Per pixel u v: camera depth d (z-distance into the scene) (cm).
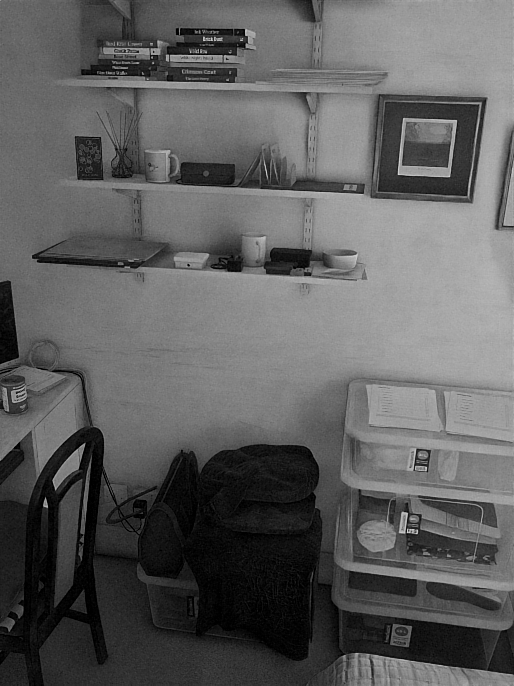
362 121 203.9
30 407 221.1
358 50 197.1
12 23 210.5
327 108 204.2
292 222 218.2
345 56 198.3
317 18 192.2
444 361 226.4
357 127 204.7
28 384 234.0
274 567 213.5
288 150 210.5
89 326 243.7
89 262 206.8
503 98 195.3
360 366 231.9
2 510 205.3
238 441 250.4
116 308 239.4
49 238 234.1
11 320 236.8
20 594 182.9
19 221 233.7
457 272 215.2
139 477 263.4
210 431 250.8
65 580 194.0
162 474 261.1
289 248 214.1
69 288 239.6
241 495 209.5
